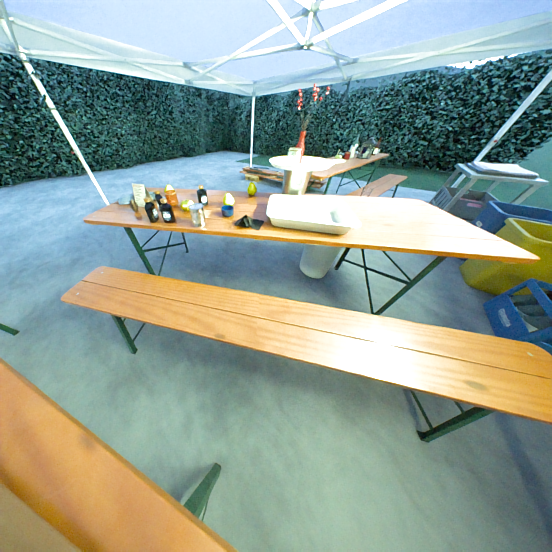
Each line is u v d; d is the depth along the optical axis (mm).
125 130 5178
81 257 1728
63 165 4658
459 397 486
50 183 4231
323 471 632
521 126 3202
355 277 1424
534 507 564
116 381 871
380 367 549
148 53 2070
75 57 1630
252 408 777
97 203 2992
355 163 2004
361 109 4737
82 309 1226
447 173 4220
